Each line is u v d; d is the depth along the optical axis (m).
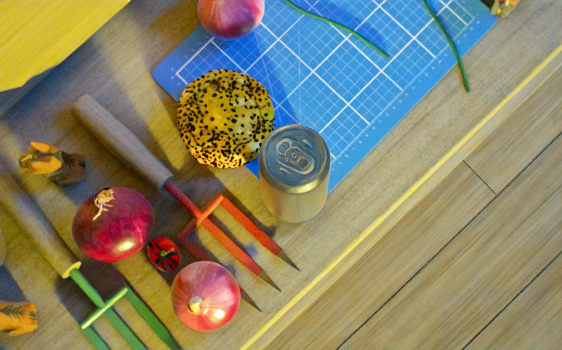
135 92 1.482
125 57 1.490
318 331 2.203
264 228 1.451
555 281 2.215
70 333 1.430
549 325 2.201
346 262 2.001
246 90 1.447
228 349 1.426
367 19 1.493
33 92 1.483
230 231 1.451
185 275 1.388
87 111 1.450
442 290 2.214
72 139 1.472
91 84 1.484
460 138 1.469
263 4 1.455
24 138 1.473
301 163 1.295
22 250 1.449
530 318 2.203
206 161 1.452
